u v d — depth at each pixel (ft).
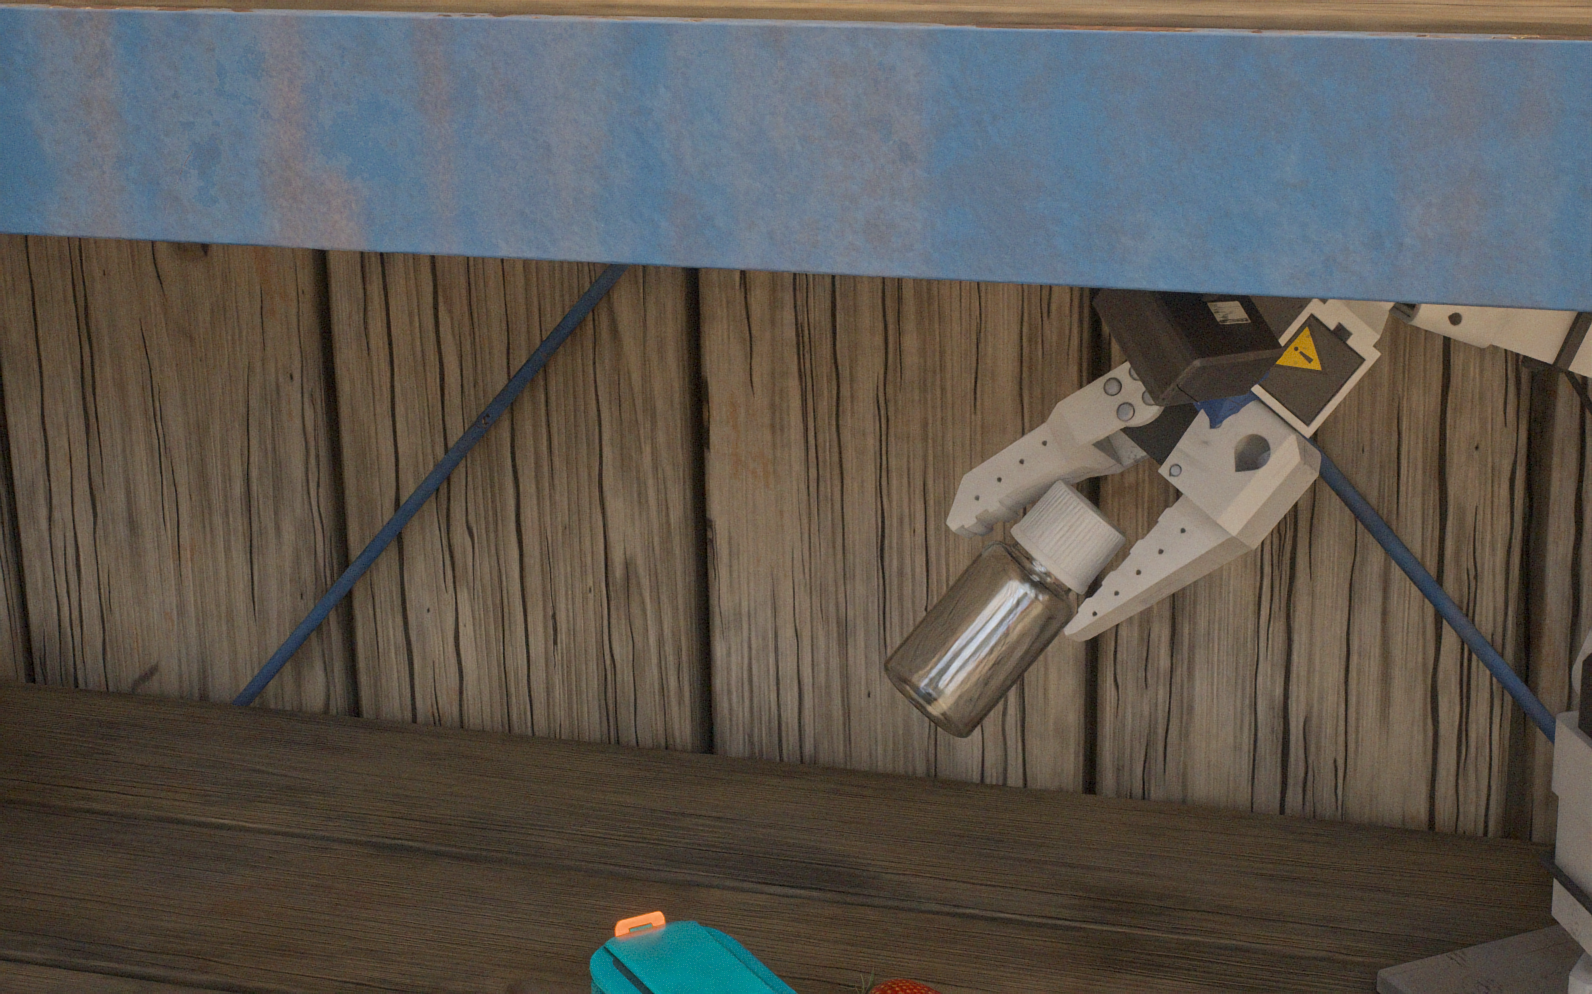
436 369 4.281
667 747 4.348
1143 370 2.712
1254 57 1.870
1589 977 3.283
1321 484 3.891
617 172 2.041
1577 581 3.819
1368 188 1.872
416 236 2.108
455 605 4.393
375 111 2.088
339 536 4.458
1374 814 4.010
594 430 4.226
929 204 1.972
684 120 2.012
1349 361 2.869
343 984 3.516
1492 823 3.958
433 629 4.419
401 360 4.295
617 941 2.709
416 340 4.277
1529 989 3.362
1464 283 1.870
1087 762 4.175
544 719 4.403
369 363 4.315
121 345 4.445
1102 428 2.957
